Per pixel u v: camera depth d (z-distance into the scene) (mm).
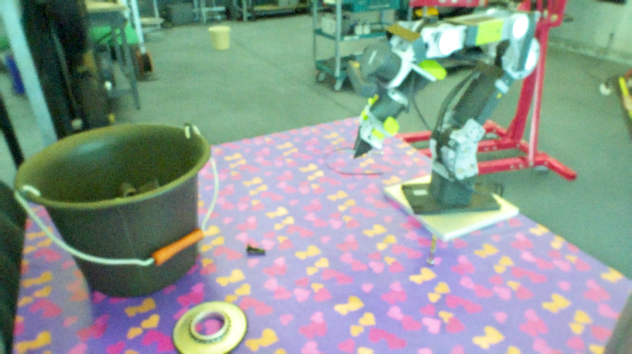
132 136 912
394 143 1389
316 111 3980
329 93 4417
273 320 760
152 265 778
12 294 1349
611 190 2761
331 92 4444
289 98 4289
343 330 741
